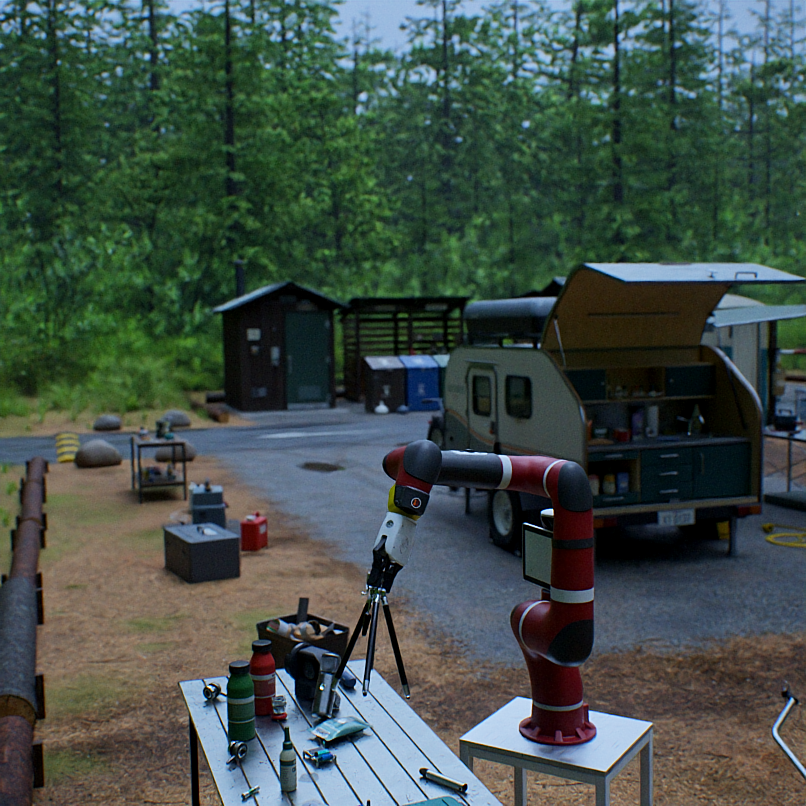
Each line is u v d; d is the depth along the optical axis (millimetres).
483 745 2782
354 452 14756
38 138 30229
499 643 5934
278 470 13090
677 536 8735
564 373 7941
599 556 8056
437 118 43716
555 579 2591
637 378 8375
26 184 33987
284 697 3073
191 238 30082
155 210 30620
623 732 2843
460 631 6181
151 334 28339
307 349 21942
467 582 7332
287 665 3058
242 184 35167
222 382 25745
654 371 8330
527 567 2909
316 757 2599
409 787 2465
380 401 20736
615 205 31603
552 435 7877
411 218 41516
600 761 2660
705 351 8466
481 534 8962
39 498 10324
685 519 7708
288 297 21735
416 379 20932
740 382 8052
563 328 8049
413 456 2435
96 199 31815
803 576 7328
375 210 35530
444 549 8402
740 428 8076
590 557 2582
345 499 10858
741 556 7969
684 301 8137
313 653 3031
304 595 7057
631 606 6648
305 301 21798
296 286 21511
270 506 10524
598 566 7733
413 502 2381
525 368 8276
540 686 2809
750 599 6761
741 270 7490
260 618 6530
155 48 39478
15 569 7237
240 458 14327
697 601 6737
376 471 12845
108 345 26214
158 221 35455
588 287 7729
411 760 2616
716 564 7717
